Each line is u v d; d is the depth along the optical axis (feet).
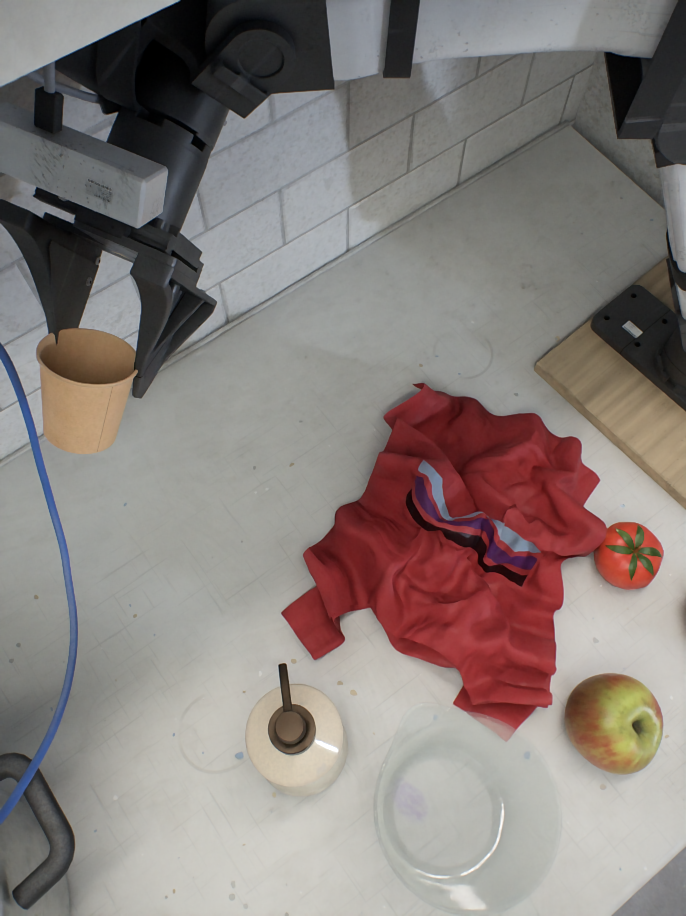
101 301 2.284
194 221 2.267
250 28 1.322
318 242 2.723
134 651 2.329
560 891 2.084
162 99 1.496
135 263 1.435
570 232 2.918
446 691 2.283
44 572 2.422
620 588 2.399
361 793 2.177
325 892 2.084
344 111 2.301
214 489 2.527
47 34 0.513
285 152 2.280
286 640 2.340
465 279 2.838
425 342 2.737
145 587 2.403
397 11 1.332
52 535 2.468
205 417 2.626
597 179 3.015
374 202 2.746
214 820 2.152
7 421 2.435
